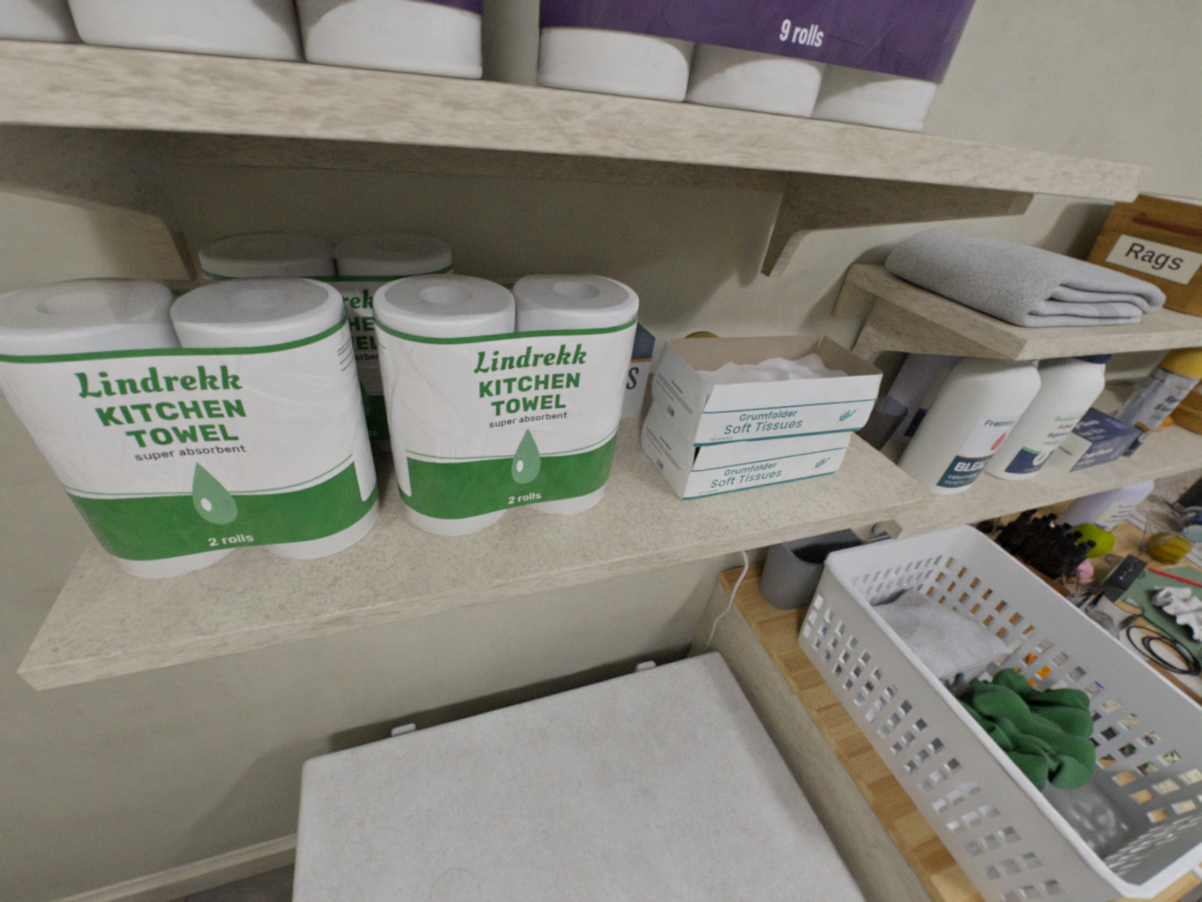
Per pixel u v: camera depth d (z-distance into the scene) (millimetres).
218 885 1412
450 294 427
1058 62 719
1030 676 1001
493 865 857
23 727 855
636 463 620
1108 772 887
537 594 1085
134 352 314
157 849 1229
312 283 400
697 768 1016
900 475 652
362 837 871
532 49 523
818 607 1028
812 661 1067
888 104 371
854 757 917
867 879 905
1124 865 694
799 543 1207
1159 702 822
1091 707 909
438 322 363
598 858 879
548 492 501
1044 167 368
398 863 847
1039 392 835
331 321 365
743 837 924
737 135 286
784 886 869
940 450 827
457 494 458
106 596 404
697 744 1054
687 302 767
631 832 916
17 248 485
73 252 501
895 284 747
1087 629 912
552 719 1069
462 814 914
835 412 559
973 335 651
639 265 706
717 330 816
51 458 344
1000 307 629
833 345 618
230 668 927
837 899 859
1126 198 415
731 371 613
